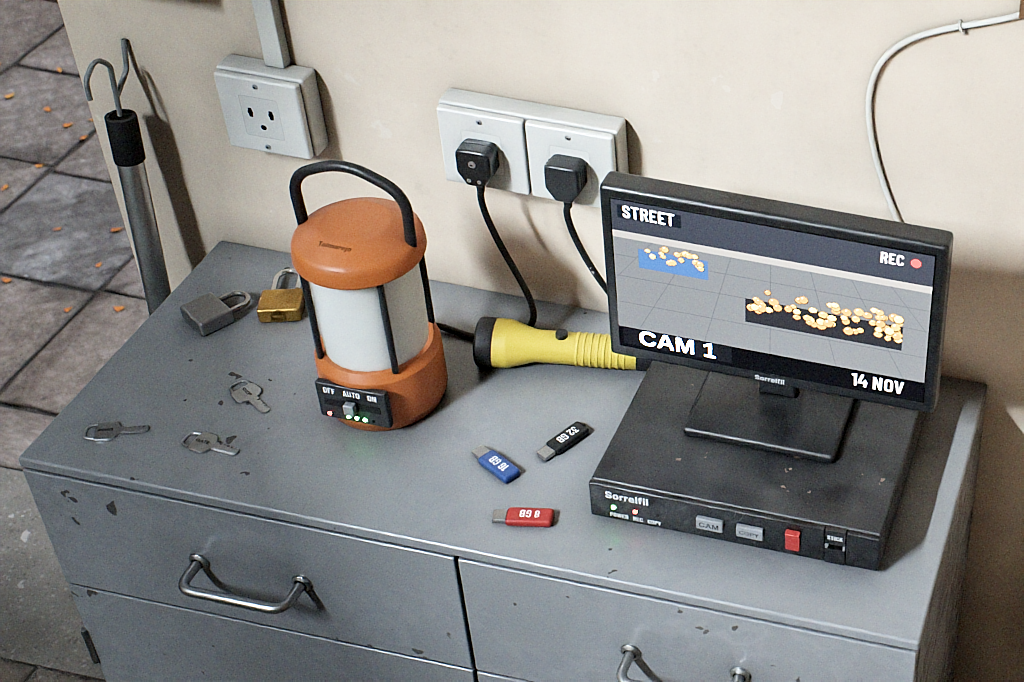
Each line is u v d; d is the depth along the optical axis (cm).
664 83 146.3
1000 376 159.6
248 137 155.1
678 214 134.6
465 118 148.6
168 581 149.6
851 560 139.1
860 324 138.0
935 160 145.6
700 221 134.6
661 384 149.9
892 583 139.2
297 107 151.7
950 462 151.2
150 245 163.5
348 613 147.2
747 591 137.3
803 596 137.3
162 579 149.6
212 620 152.1
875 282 134.9
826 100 144.0
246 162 161.8
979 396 158.6
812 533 138.0
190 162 163.3
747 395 148.2
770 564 139.8
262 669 155.4
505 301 164.5
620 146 149.0
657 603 137.7
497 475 144.9
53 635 230.2
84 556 149.8
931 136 144.1
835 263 134.5
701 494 139.5
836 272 135.0
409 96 152.8
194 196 166.0
